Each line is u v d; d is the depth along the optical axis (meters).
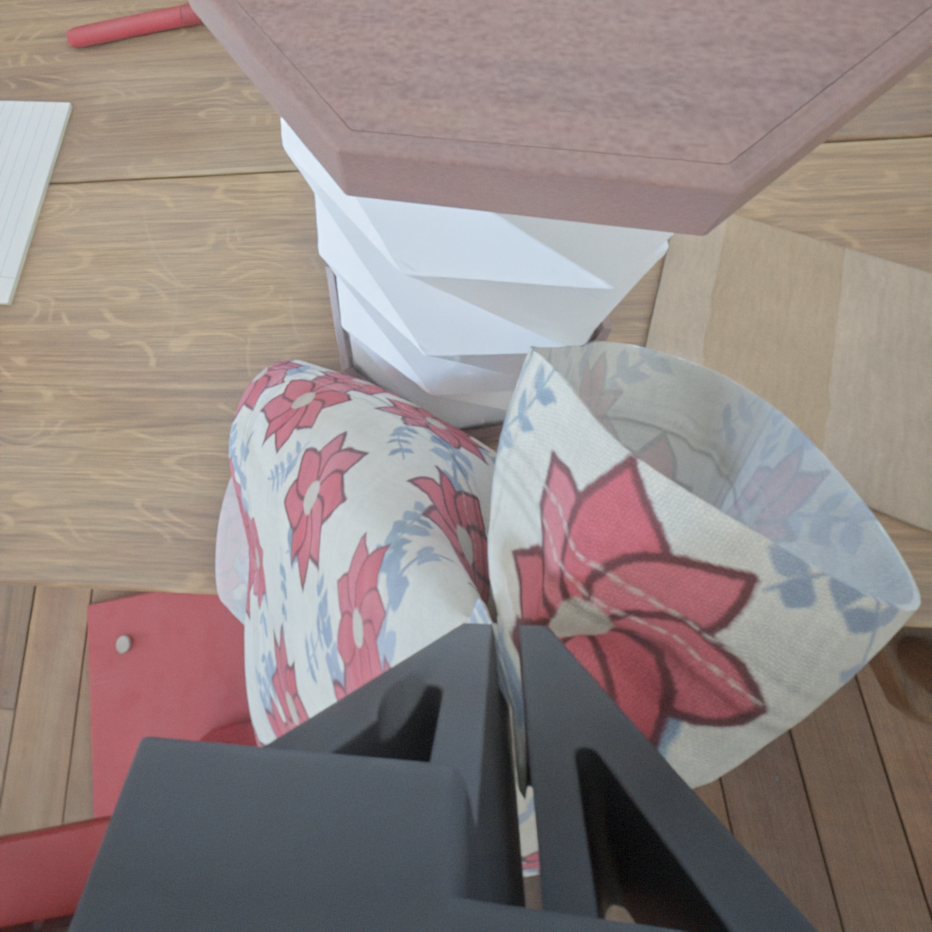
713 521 0.100
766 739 0.099
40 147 0.438
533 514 0.121
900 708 0.471
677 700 0.102
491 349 0.206
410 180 0.102
